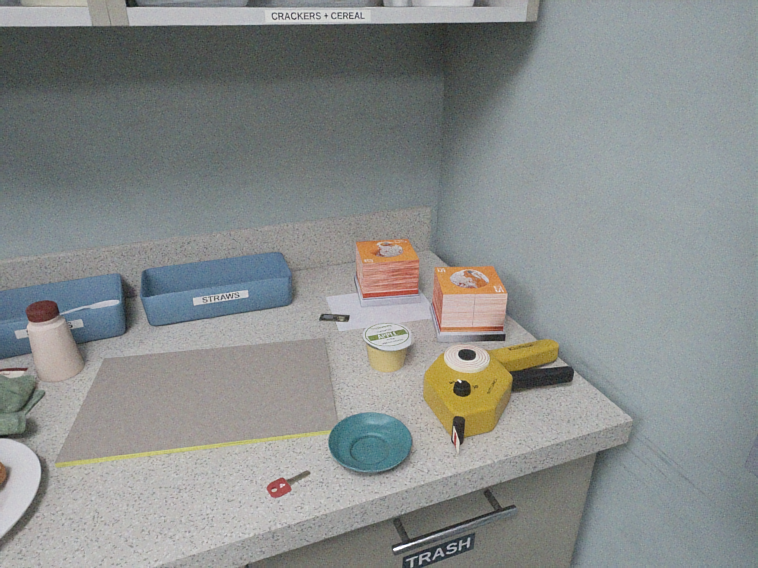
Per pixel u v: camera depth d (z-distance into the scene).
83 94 0.873
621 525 0.808
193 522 0.572
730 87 0.547
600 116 0.713
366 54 1.003
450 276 0.898
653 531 0.749
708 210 0.591
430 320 0.940
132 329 0.915
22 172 0.889
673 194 0.629
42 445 0.674
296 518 0.576
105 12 0.582
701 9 0.562
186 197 0.997
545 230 0.858
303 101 0.998
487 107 0.952
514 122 0.887
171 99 0.920
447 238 1.178
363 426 0.686
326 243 1.113
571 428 0.698
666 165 0.631
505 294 0.846
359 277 1.011
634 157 0.672
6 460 0.634
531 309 0.929
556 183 0.815
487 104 0.951
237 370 0.797
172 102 0.923
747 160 0.543
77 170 0.916
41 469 0.639
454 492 0.645
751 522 0.607
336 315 0.951
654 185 0.651
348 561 0.692
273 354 0.834
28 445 0.674
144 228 0.994
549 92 0.797
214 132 0.967
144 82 0.896
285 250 1.088
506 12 0.739
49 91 0.855
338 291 1.036
